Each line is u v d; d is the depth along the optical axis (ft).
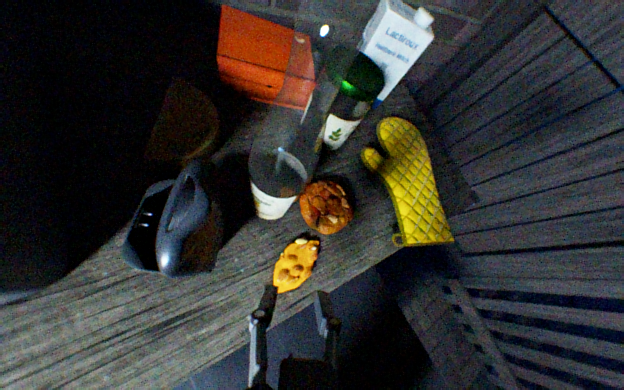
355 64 0.767
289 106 1.137
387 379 0.911
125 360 0.564
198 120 0.815
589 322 2.447
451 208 1.345
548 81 2.199
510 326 3.239
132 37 0.952
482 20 2.288
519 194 2.688
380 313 1.016
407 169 1.189
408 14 0.981
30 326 0.526
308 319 0.885
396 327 1.019
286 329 0.840
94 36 0.885
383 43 1.038
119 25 0.950
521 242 2.820
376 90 0.749
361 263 0.947
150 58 0.945
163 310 0.632
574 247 2.358
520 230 2.791
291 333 0.841
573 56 2.016
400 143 1.260
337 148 1.083
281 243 0.845
